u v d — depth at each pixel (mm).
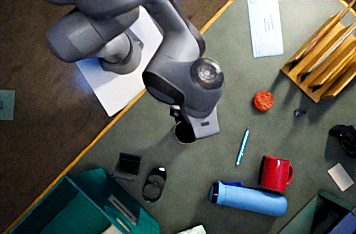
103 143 906
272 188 822
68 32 610
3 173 1716
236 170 901
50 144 1712
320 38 760
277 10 896
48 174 1713
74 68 1710
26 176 1714
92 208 901
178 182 903
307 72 815
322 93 888
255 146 900
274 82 899
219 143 902
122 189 887
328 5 897
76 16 611
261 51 895
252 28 897
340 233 719
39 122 1713
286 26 899
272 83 900
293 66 842
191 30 564
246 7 900
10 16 1714
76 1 389
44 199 619
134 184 905
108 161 906
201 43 583
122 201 789
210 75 501
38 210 654
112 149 906
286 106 899
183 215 903
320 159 898
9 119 1710
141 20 996
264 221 900
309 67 823
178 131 899
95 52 682
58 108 1712
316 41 747
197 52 580
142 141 905
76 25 609
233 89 901
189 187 903
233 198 830
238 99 901
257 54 896
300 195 899
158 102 904
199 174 903
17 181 1715
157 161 904
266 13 895
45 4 1712
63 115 1711
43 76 1712
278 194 860
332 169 896
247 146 901
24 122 1714
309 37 898
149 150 904
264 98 884
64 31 610
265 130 900
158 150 904
